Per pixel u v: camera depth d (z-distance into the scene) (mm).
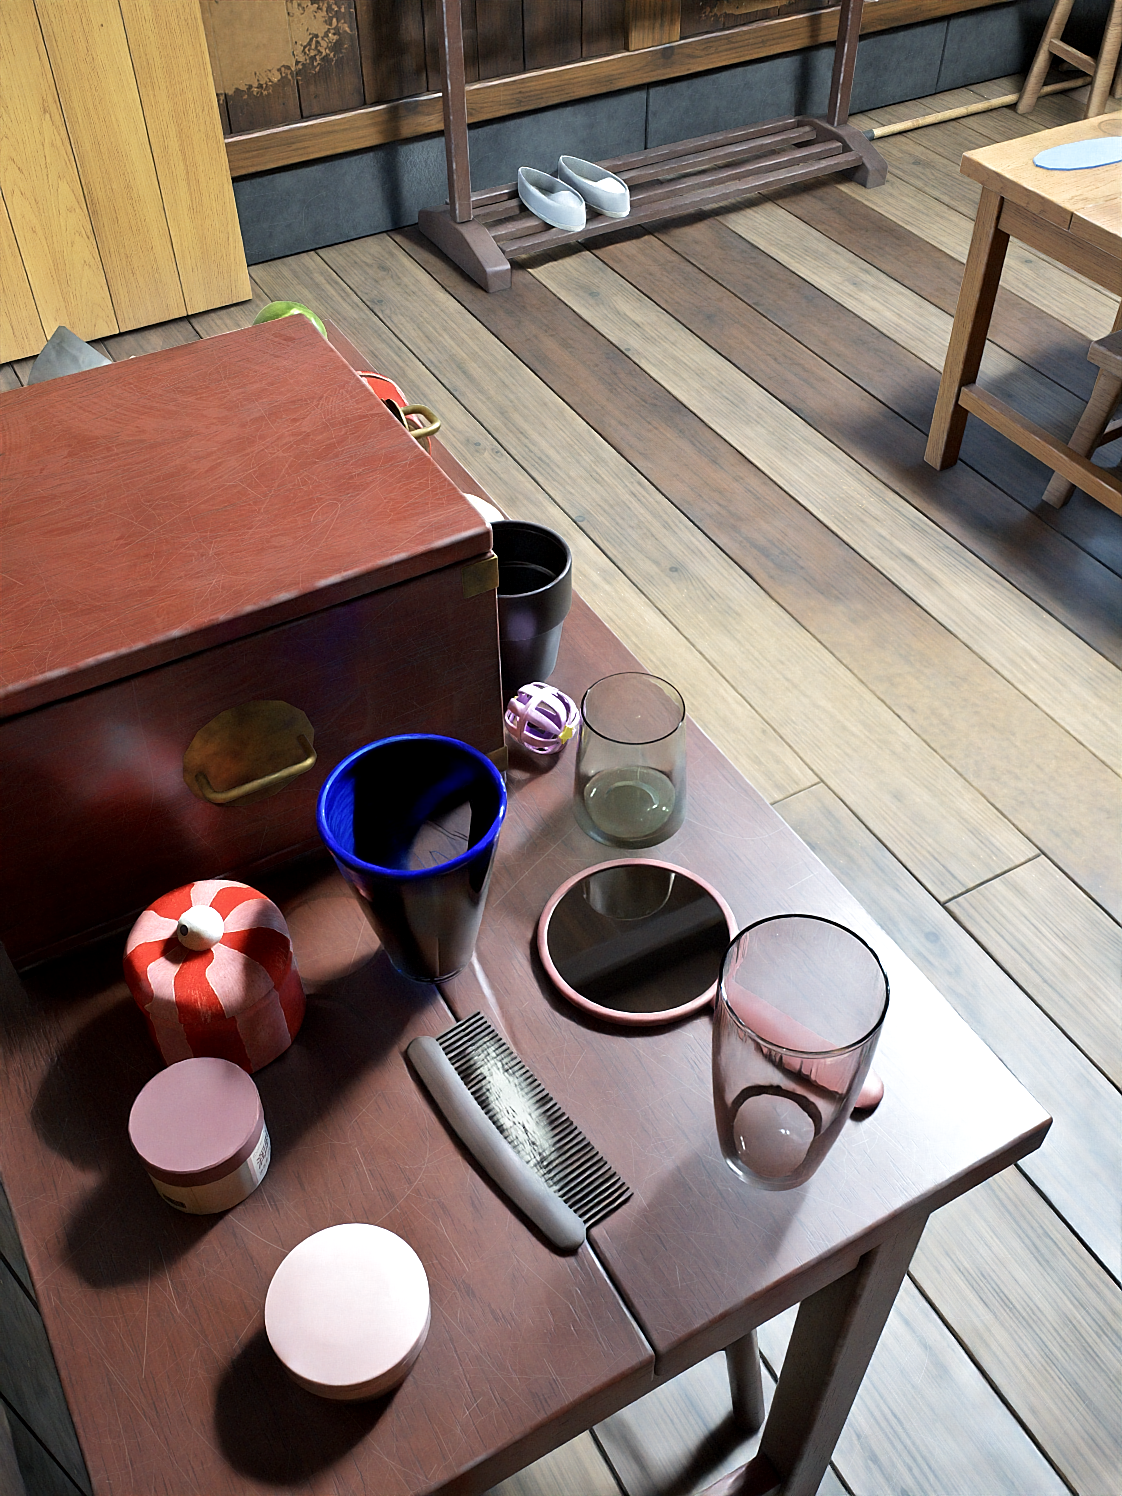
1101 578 2277
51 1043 766
